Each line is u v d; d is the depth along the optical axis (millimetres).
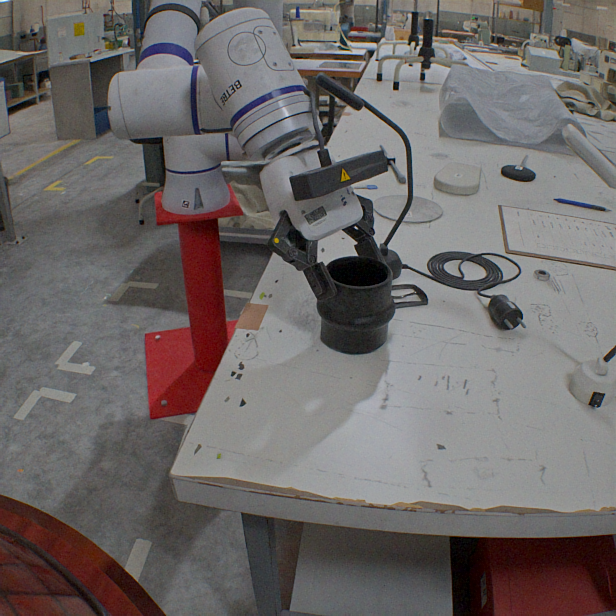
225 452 478
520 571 905
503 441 491
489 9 9835
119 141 4464
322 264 570
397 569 932
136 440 1481
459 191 1079
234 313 2086
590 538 953
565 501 420
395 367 592
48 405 1581
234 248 2585
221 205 1452
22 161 4079
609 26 9402
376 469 464
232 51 545
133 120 665
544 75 3344
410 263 811
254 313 683
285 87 554
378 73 2468
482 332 653
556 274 791
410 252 844
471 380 572
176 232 2745
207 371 1751
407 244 869
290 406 535
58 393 1635
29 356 1797
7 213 2564
